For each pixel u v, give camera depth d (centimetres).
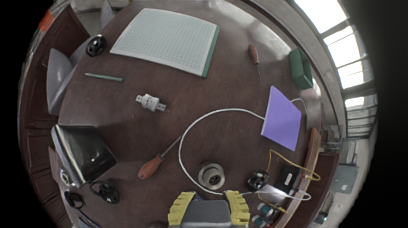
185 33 26.9
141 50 23.8
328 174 92.4
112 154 19.3
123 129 22.0
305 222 69.4
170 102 25.0
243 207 7.7
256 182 26.2
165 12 26.3
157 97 24.5
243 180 27.3
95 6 77.8
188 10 28.8
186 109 25.7
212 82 27.7
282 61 36.5
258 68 32.0
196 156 25.2
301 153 35.4
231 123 27.8
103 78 21.6
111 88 22.0
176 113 25.1
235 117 28.2
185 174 24.2
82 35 61.6
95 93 20.8
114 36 22.7
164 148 23.8
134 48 23.4
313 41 58.7
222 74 28.6
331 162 98.1
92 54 19.3
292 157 33.3
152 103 21.4
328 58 56.8
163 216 21.4
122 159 21.2
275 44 37.1
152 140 23.4
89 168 10.4
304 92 39.4
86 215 13.2
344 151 121.0
